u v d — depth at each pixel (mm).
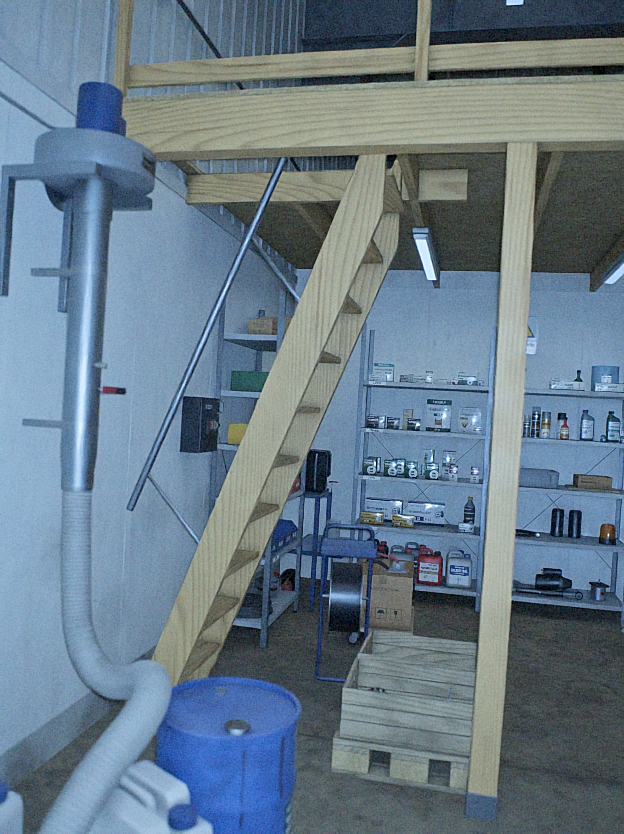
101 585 2967
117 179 2284
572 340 5363
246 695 2006
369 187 2681
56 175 2144
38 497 2490
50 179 2314
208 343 4016
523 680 3749
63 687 2710
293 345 2748
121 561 3133
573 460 5359
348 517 5757
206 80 2711
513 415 2386
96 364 2299
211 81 2713
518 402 2383
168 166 3402
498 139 2398
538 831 2338
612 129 2313
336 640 4264
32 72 2279
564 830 2349
